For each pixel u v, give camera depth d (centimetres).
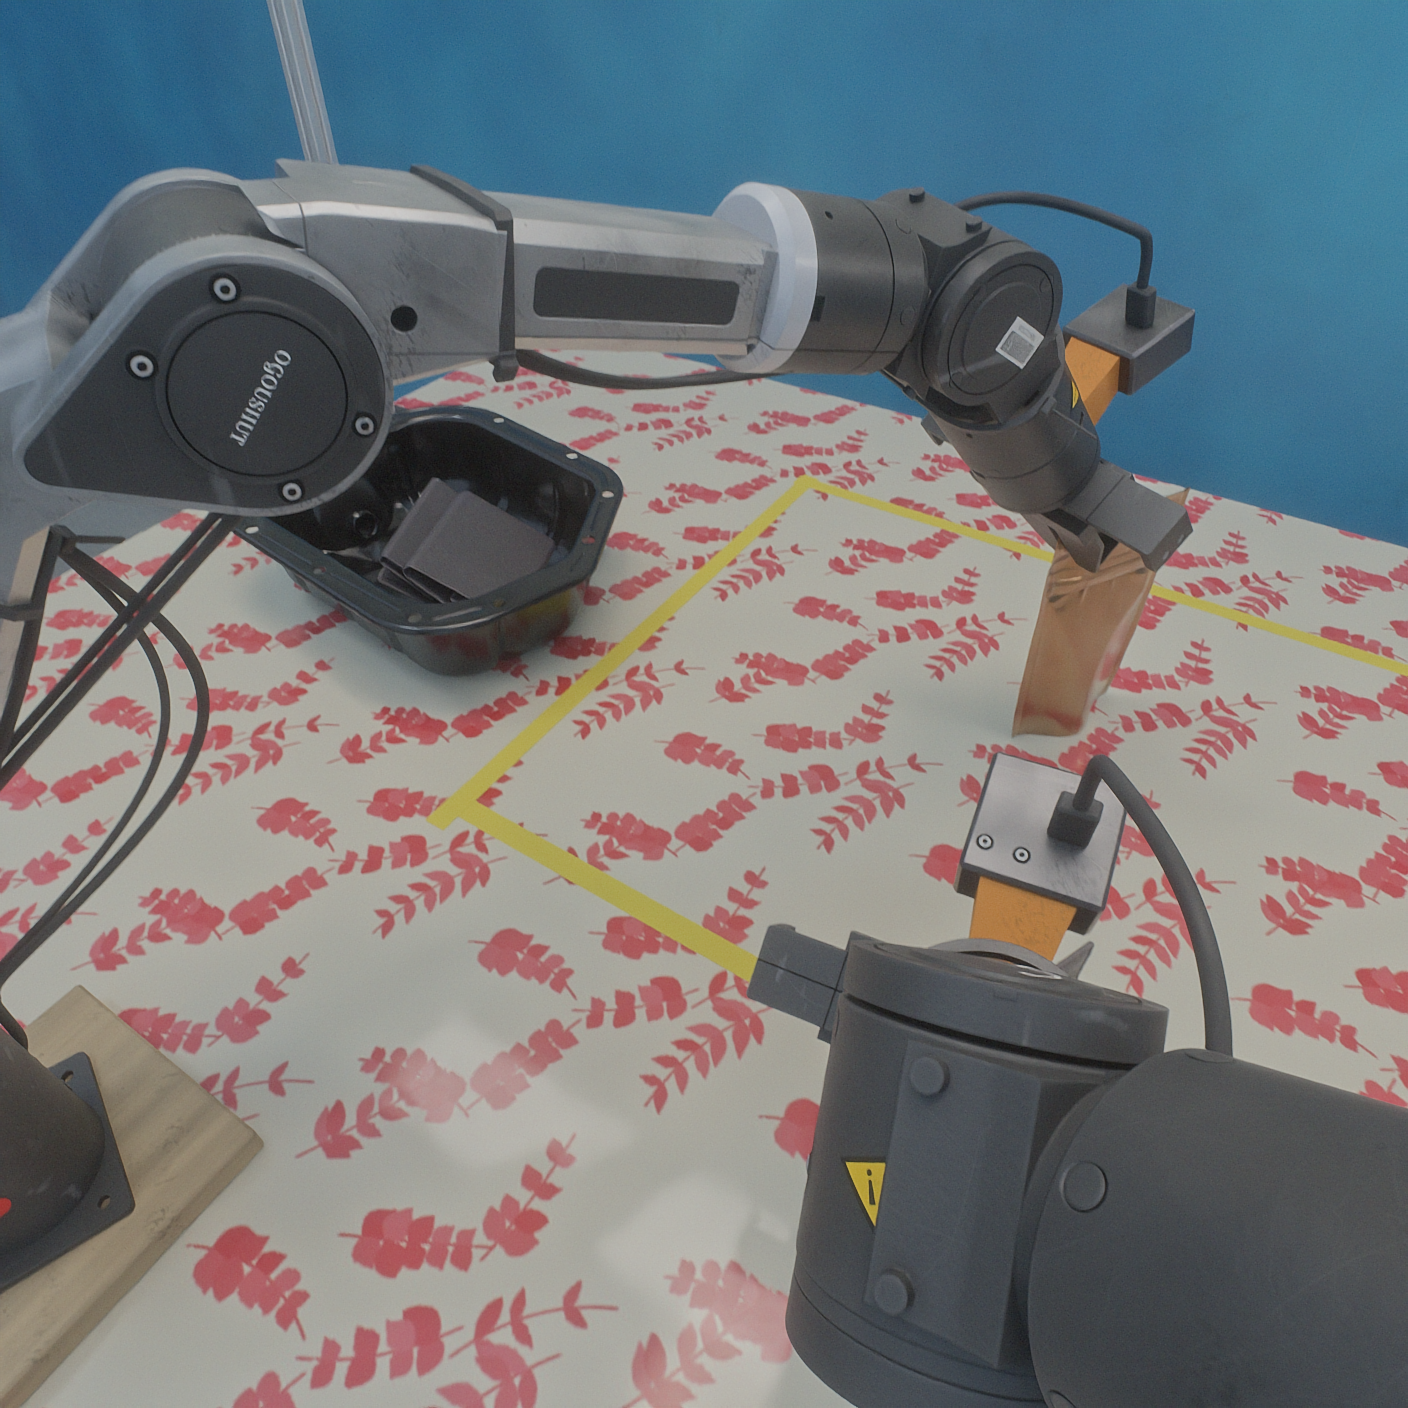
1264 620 70.9
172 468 20.9
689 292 27.2
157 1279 37.6
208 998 47.3
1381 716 62.9
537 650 68.1
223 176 24.8
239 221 21.9
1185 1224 10.4
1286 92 72.7
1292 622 70.8
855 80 89.9
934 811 56.7
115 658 30.0
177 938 49.9
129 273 20.5
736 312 28.4
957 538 79.3
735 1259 38.5
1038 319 33.4
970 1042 14.5
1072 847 26.6
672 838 55.2
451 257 22.8
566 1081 44.2
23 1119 34.6
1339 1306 8.8
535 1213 39.8
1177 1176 10.8
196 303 19.2
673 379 36.6
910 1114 14.0
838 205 29.3
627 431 94.0
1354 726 62.2
